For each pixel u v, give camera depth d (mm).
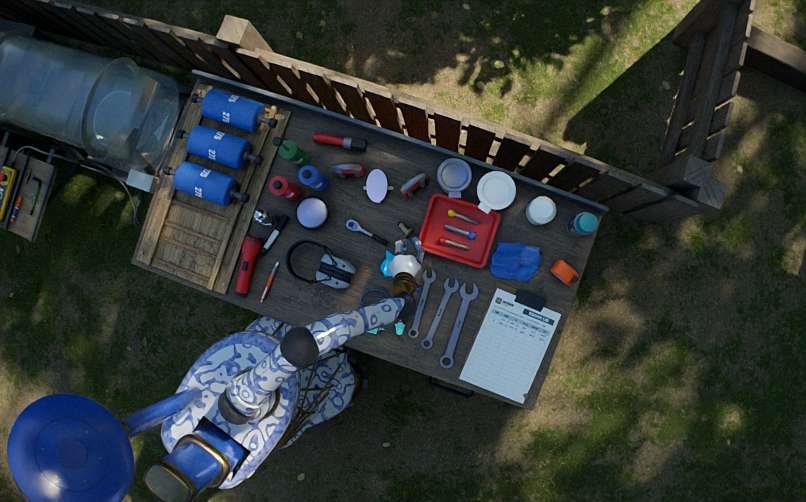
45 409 1247
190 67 2706
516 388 2042
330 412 2549
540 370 2046
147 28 2186
